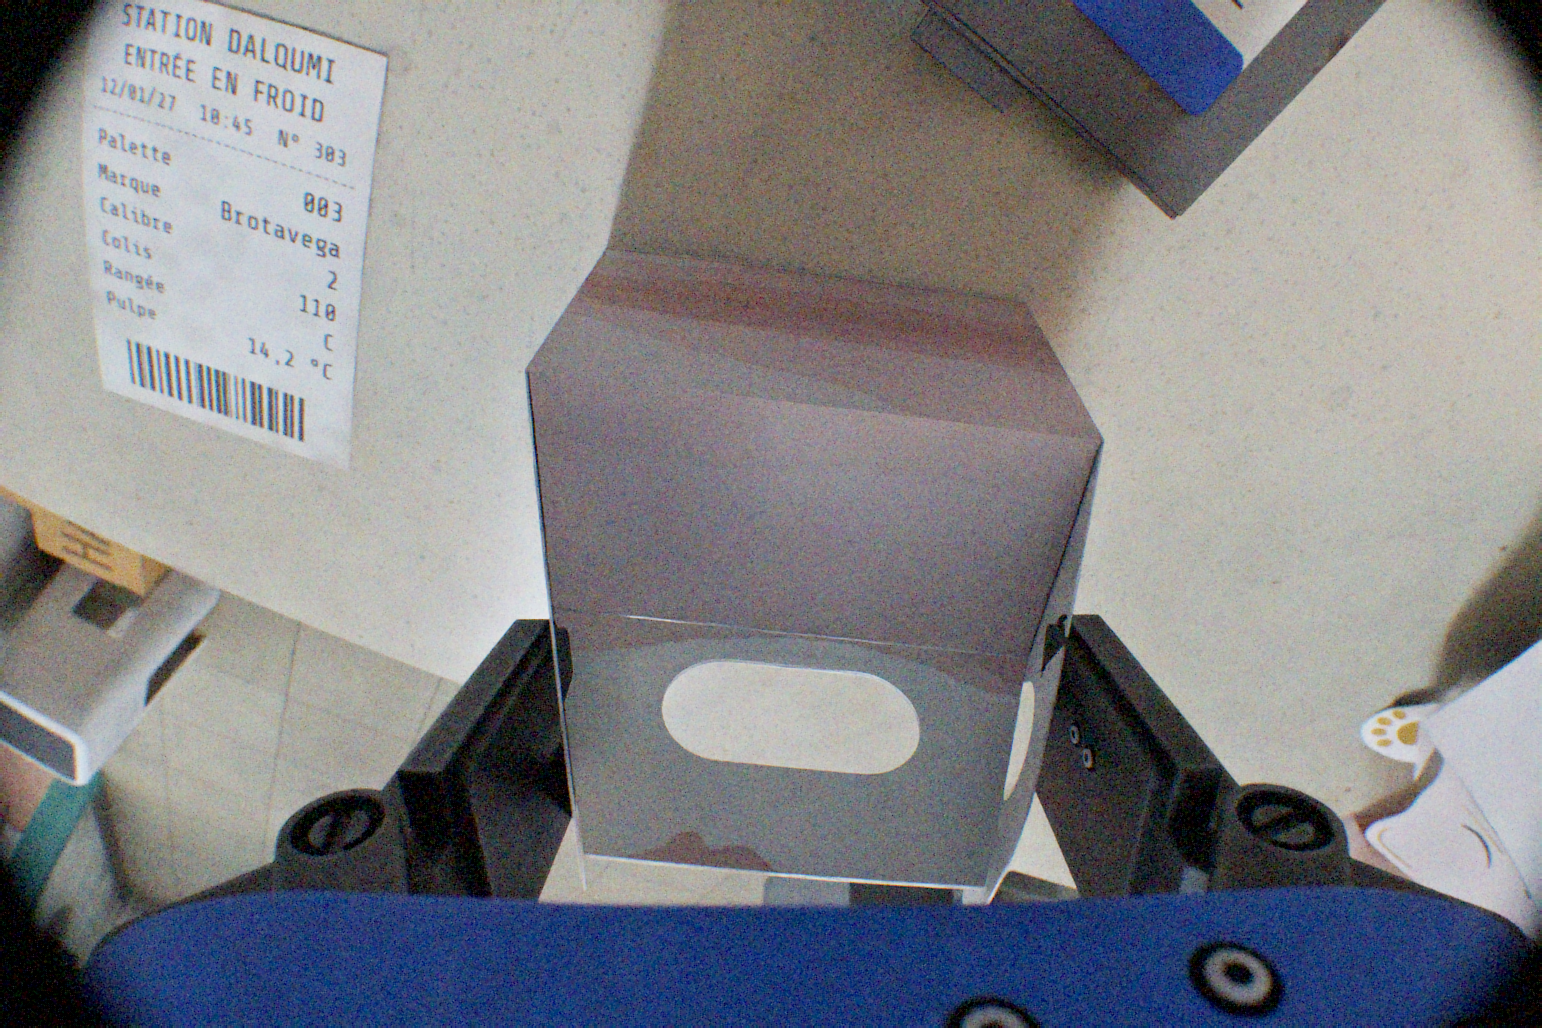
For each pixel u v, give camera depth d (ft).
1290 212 0.541
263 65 0.487
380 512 0.752
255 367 0.644
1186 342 0.613
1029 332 0.545
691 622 0.420
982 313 0.562
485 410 0.673
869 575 0.424
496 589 0.816
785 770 0.352
